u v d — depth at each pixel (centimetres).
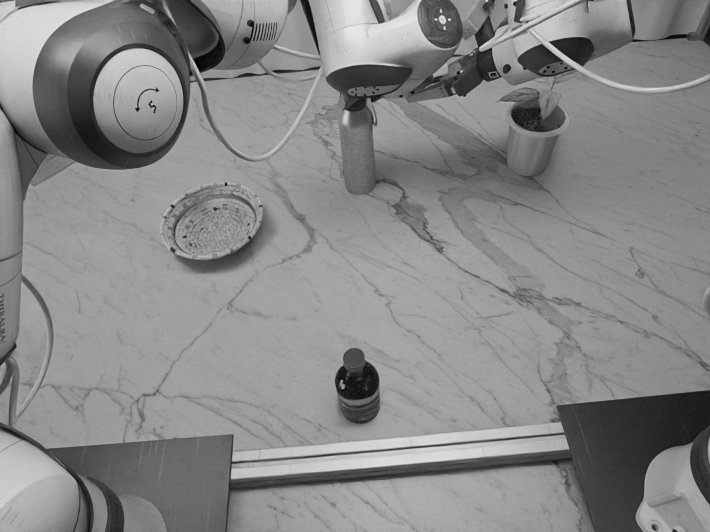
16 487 35.5
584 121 121.7
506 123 123.0
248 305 95.2
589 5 62.0
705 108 122.0
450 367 84.9
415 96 86.7
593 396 80.2
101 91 31.9
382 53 64.0
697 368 81.8
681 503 59.1
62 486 38.2
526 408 79.7
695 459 57.3
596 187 108.0
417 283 95.8
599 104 125.3
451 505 71.9
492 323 89.5
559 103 126.5
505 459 73.6
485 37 76.6
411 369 85.1
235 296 96.7
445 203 108.0
